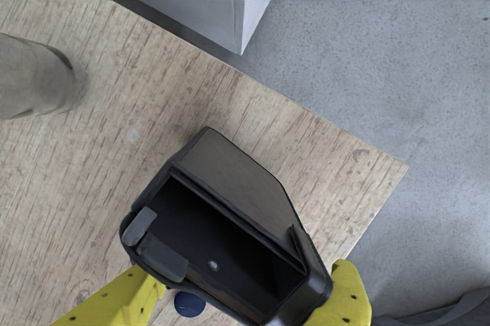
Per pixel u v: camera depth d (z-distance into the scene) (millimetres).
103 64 175
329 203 192
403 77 1017
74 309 78
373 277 1189
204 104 179
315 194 191
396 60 1005
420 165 1085
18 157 188
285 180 189
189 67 175
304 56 1007
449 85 1021
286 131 182
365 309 77
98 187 192
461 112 1040
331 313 75
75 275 206
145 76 176
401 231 1143
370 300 1213
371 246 1159
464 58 1001
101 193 193
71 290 209
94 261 204
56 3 168
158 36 171
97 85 178
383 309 1221
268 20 984
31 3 168
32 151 187
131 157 187
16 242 201
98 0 167
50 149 187
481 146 1066
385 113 1045
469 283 1189
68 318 75
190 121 182
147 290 92
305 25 985
